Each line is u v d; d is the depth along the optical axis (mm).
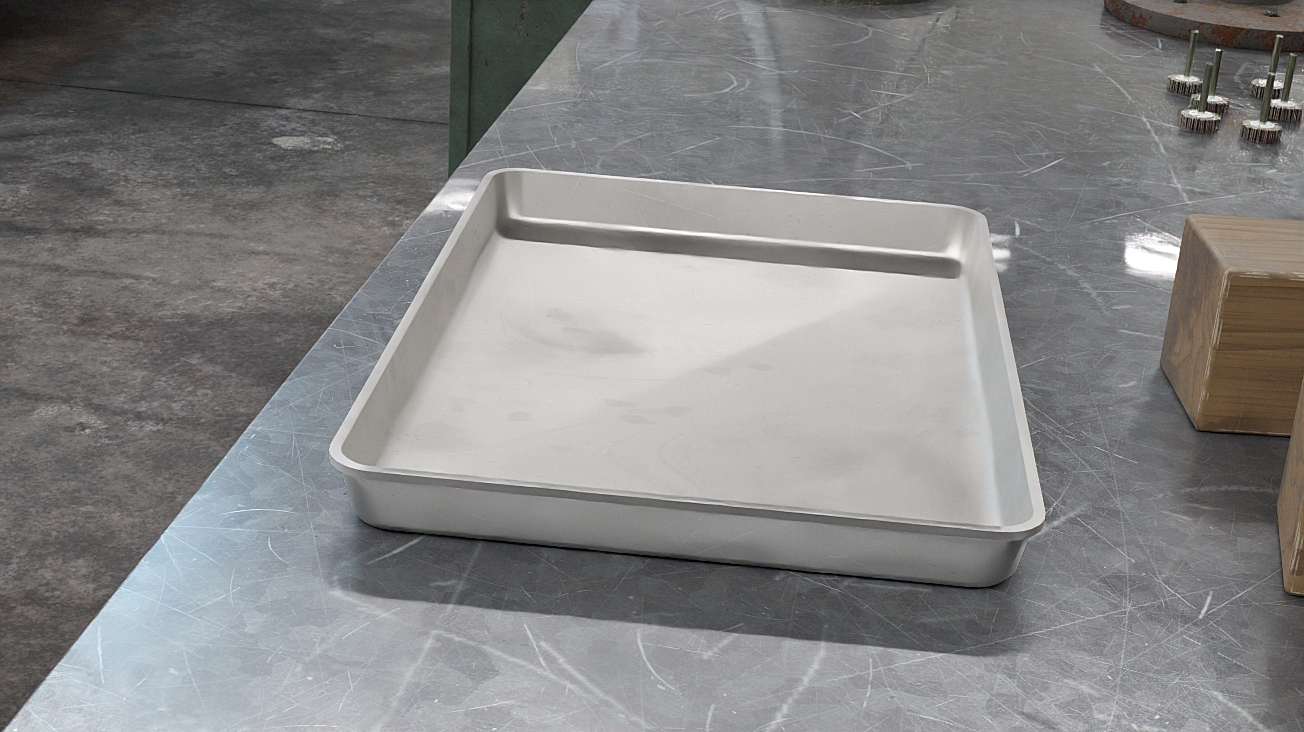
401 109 4448
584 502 813
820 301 1116
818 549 814
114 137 4128
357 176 3983
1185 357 1008
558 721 712
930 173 1360
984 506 889
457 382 982
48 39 4831
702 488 890
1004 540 797
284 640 752
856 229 1190
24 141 4067
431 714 711
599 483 888
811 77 1582
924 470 920
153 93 4449
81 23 4995
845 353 1047
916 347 1061
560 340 1040
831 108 1500
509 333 1045
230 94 4478
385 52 4907
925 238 1188
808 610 796
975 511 884
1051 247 1230
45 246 3511
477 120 3752
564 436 932
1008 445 903
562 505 815
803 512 801
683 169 1335
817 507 879
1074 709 740
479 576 806
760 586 812
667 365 1018
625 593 800
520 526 824
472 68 3712
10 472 2698
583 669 745
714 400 980
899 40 1718
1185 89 1598
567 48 1623
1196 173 1397
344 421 855
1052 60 1683
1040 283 1168
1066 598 818
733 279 1141
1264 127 1482
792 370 1021
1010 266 1193
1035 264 1199
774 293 1124
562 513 818
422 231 1189
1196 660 778
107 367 3041
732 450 928
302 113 4372
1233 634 799
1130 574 841
